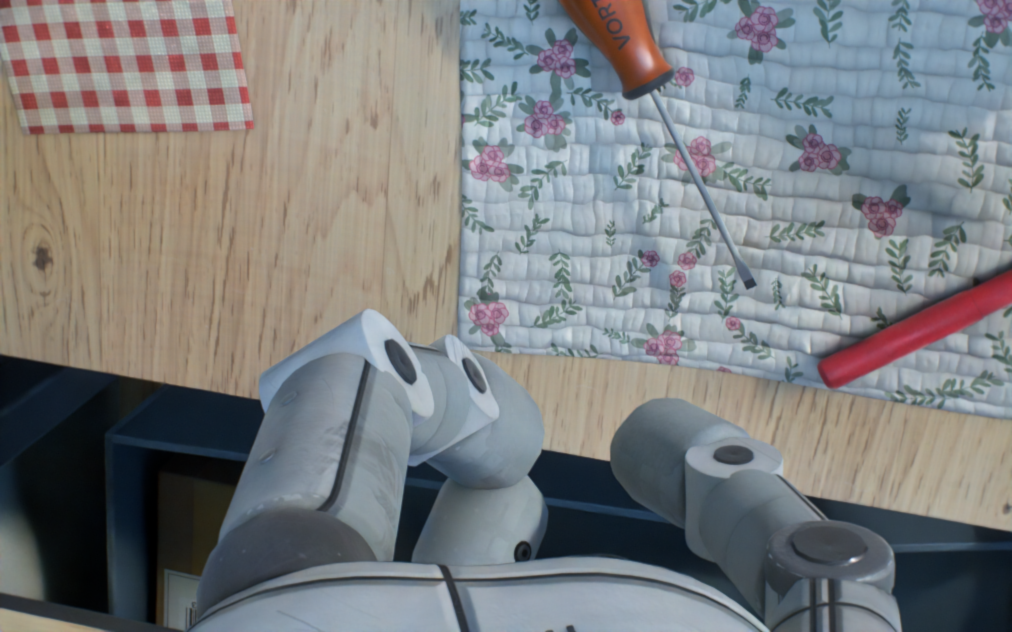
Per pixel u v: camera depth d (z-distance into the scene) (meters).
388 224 0.458
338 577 0.102
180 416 0.715
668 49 0.417
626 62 0.401
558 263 0.449
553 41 0.424
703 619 0.098
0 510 0.720
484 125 0.438
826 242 0.427
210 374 0.494
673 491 0.187
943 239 0.418
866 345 0.425
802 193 0.423
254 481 0.123
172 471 0.727
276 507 0.117
